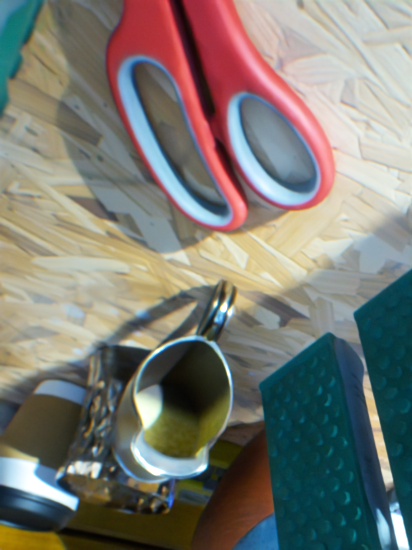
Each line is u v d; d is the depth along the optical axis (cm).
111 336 31.3
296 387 11.8
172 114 18.2
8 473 32.4
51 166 20.7
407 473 9.3
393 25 15.0
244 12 15.1
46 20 15.9
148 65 16.8
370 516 9.8
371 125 17.8
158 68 16.8
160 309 28.4
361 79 16.5
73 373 36.0
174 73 15.9
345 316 27.2
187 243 23.7
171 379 31.3
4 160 20.7
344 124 17.9
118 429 26.0
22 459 33.0
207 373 29.1
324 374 11.4
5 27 5.0
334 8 14.8
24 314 30.2
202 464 22.8
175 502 55.9
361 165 19.2
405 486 9.2
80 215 22.9
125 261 25.2
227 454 43.4
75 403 36.4
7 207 22.9
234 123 17.2
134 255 24.8
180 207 20.4
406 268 23.6
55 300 28.7
